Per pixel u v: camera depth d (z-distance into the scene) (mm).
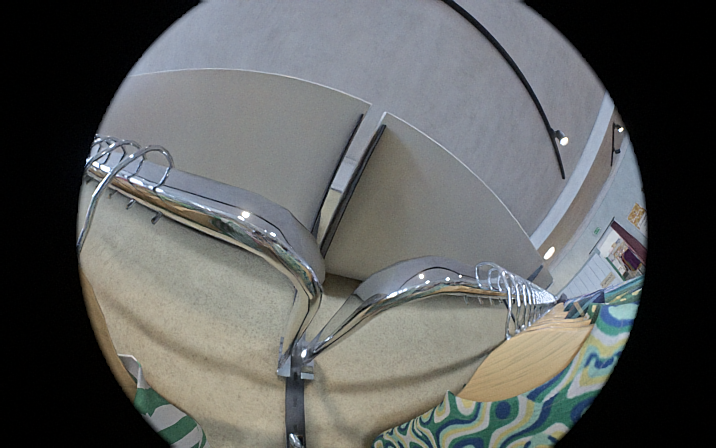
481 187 293
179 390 71
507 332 83
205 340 166
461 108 670
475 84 555
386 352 320
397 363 305
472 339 446
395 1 243
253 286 301
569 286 876
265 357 210
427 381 283
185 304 181
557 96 397
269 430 108
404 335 375
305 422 145
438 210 323
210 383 118
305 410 164
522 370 54
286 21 287
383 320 389
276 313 286
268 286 320
